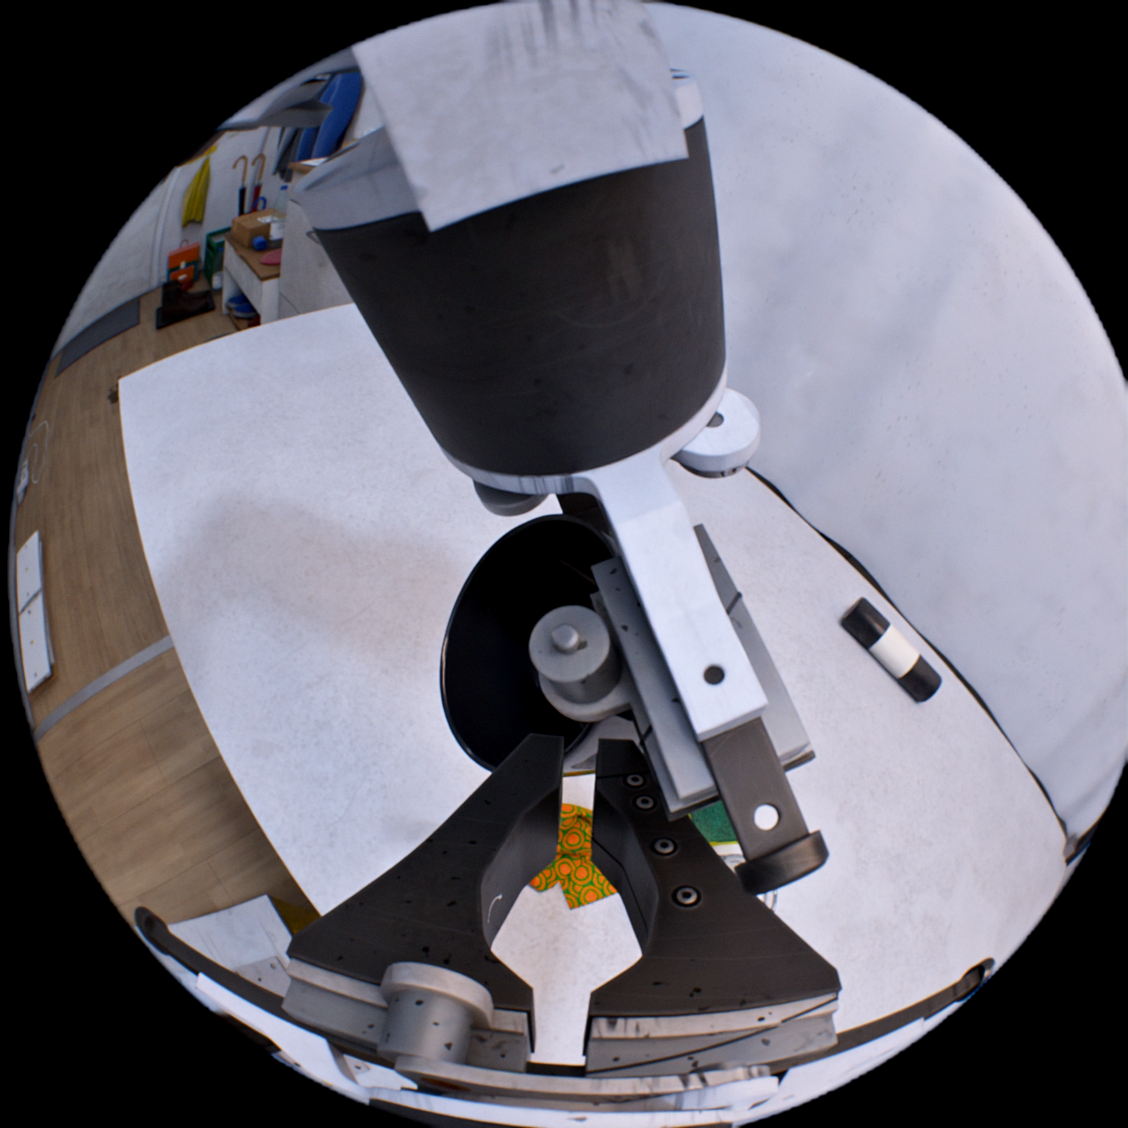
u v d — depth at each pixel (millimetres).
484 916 88
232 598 451
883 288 584
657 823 105
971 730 641
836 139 504
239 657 420
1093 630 498
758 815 477
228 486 529
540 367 62
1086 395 403
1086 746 528
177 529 471
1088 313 323
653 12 474
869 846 481
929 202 461
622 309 58
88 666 928
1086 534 481
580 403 68
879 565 772
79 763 759
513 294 53
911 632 732
